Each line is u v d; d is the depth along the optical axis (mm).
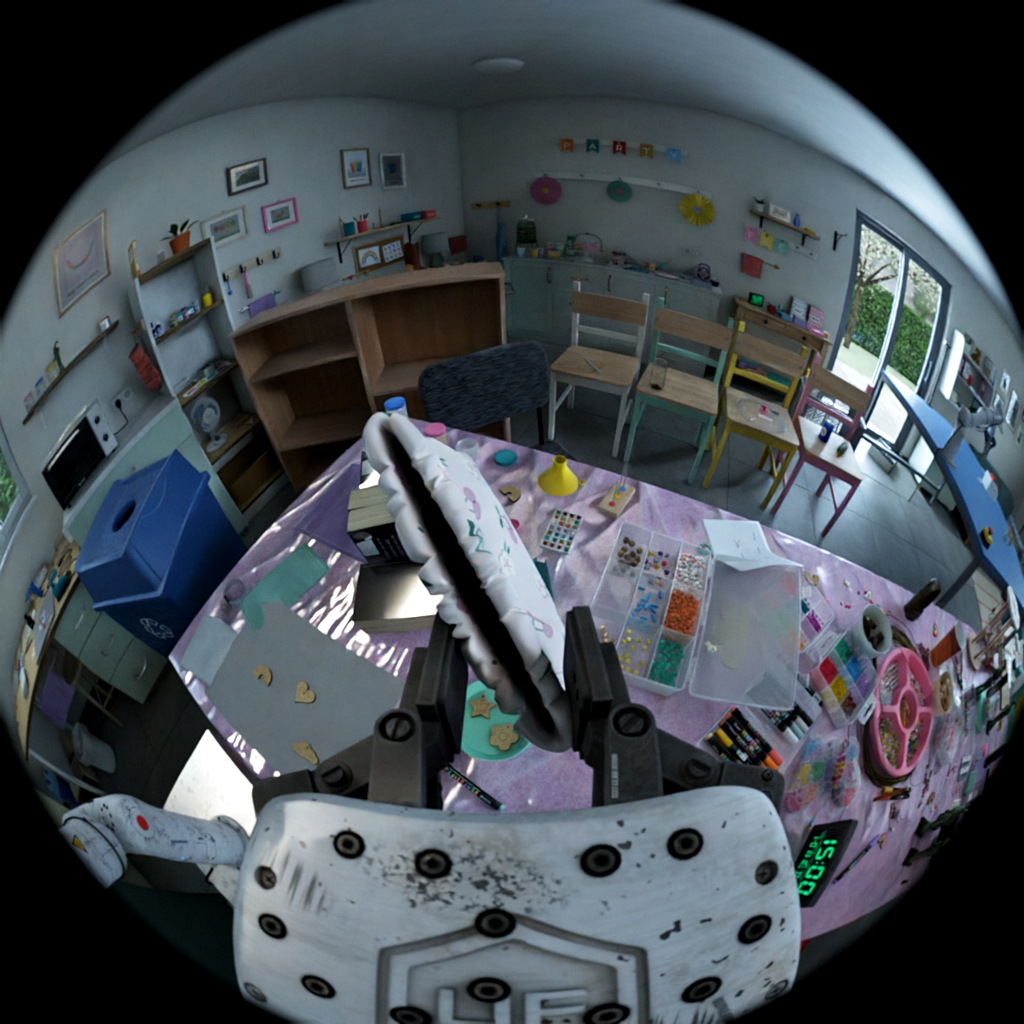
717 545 641
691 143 1371
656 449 2029
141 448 935
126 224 407
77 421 617
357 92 887
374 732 76
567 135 1741
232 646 517
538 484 761
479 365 1036
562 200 2290
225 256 1154
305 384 1619
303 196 1339
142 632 761
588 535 671
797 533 1576
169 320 1012
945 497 1548
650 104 1191
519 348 1068
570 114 1543
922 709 278
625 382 1654
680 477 1869
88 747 482
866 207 796
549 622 147
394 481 108
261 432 1801
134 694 862
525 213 2511
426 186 2137
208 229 936
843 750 313
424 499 208
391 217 2057
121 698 938
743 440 2106
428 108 1504
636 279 2287
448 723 88
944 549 1330
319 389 1656
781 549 624
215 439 1470
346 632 553
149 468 801
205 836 242
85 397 710
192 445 1198
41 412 421
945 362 1087
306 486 1768
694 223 1941
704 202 1746
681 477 1869
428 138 1775
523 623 105
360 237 1935
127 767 681
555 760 420
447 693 89
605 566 625
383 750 71
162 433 1022
